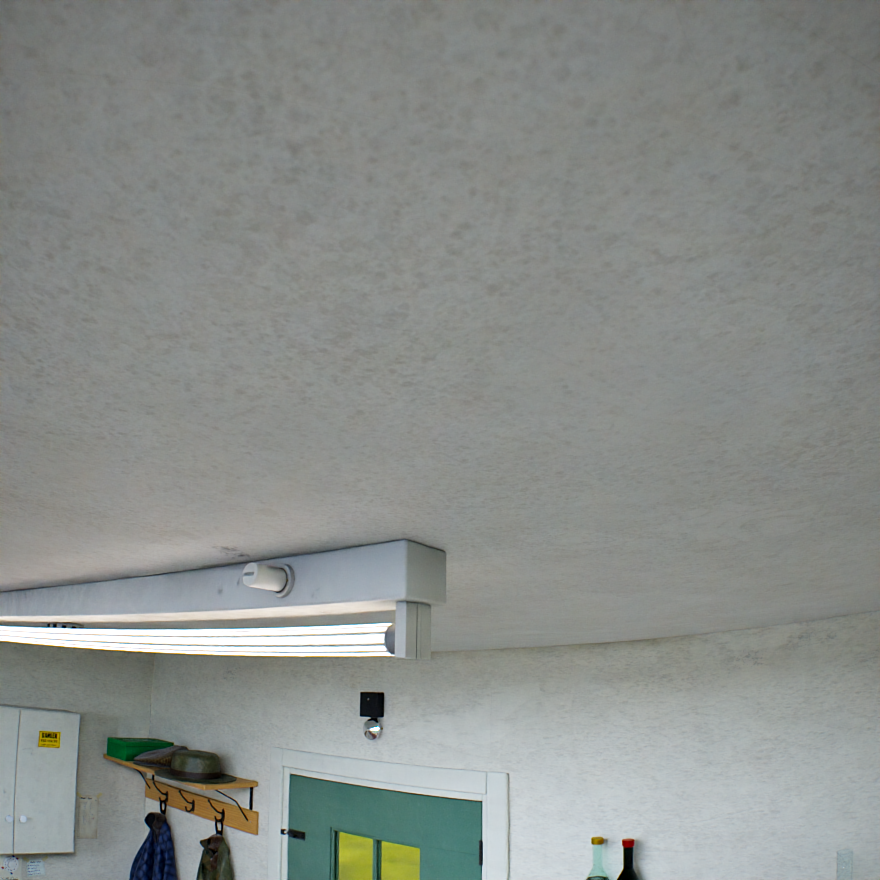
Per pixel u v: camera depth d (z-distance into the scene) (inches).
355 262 6.79
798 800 47.98
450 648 70.93
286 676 91.31
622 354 8.57
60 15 3.75
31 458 12.85
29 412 10.52
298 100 4.75
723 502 15.39
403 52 4.33
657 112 4.76
